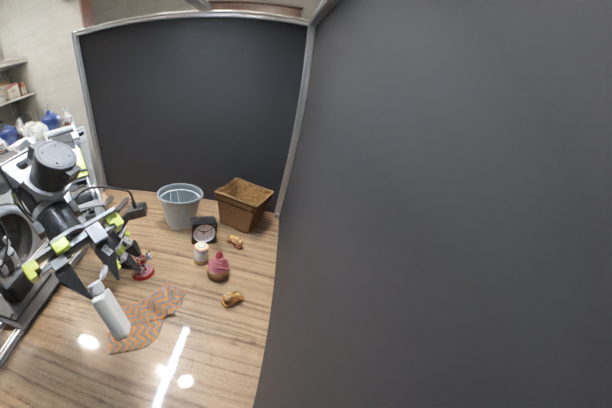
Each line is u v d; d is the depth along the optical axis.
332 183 0.263
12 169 0.269
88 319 0.629
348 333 0.171
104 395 0.514
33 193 0.286
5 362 0.573
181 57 0.512
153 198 0.956
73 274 0.342
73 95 1.546
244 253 0.732
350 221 0.199
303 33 0.326
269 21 0.334
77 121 1.757
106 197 0.996
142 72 0.585
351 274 0.185
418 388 0.079
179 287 0.668
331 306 0.220
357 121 0.171
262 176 0.763
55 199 0.306
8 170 0.262
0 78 1.376
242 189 0.796
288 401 0.275
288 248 0.535
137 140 0.813
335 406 0.159
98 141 0.859
